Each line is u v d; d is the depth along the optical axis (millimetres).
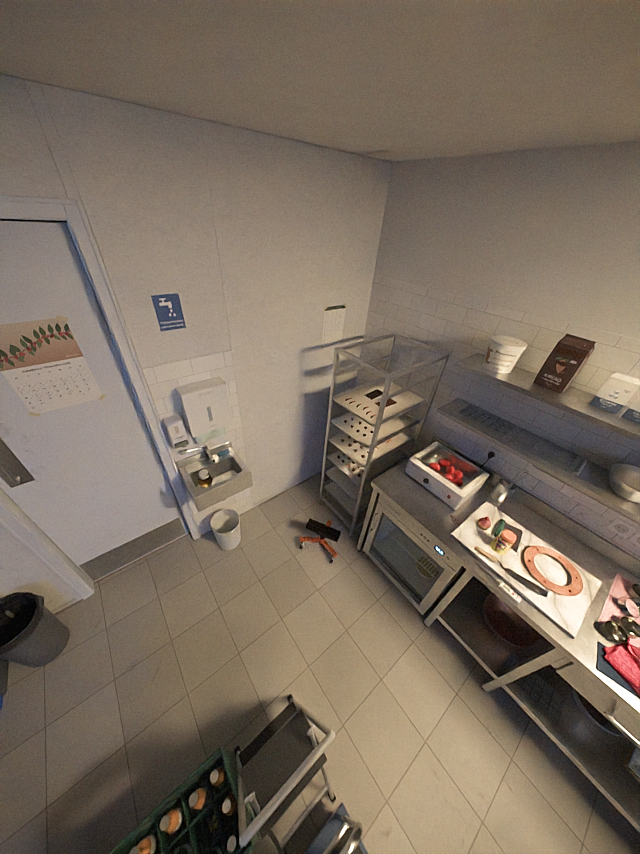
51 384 1336
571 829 1359
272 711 1622
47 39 626
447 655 1877
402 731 1588
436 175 1569
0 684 1593
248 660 1799
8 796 1345
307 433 2636
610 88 668
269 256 1577
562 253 1279
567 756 1547
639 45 510
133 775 1415
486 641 1740
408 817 1361
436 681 1768
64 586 1878
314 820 1339
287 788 875
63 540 1783
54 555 1712
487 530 1593
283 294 1749
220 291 1514
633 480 1308
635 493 1187
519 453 1475
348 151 1526
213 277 1458
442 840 1315
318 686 1719
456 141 1195
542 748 1565
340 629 1961
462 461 1881
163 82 809
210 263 1416
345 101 854
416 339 2015
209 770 1262
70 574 1843
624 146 1052
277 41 574
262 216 1450
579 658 1160
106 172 1051
